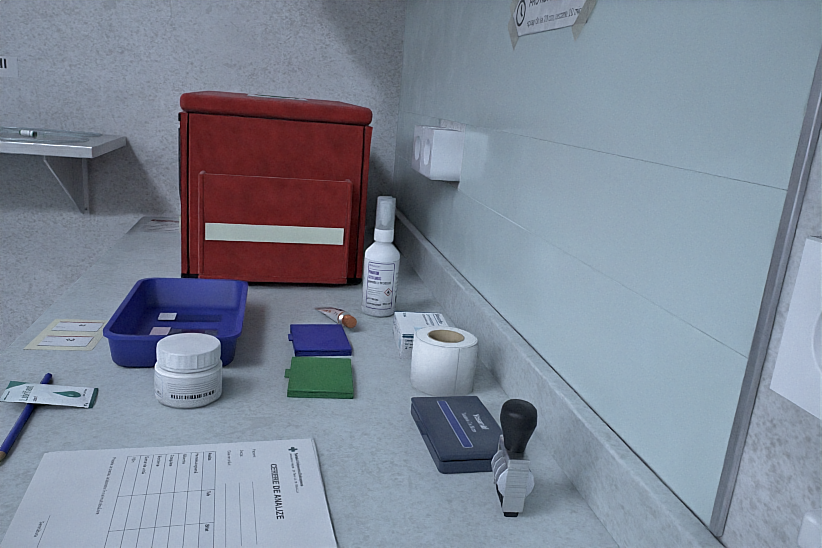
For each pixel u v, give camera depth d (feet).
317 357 2.445
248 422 1.994
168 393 2.020
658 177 1.545
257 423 1.993
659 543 1.401
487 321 2.557
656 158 1.555
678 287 1.456
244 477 1.693
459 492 1.731
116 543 1.416
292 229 3.228
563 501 1.731
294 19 4.598
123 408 2.013
